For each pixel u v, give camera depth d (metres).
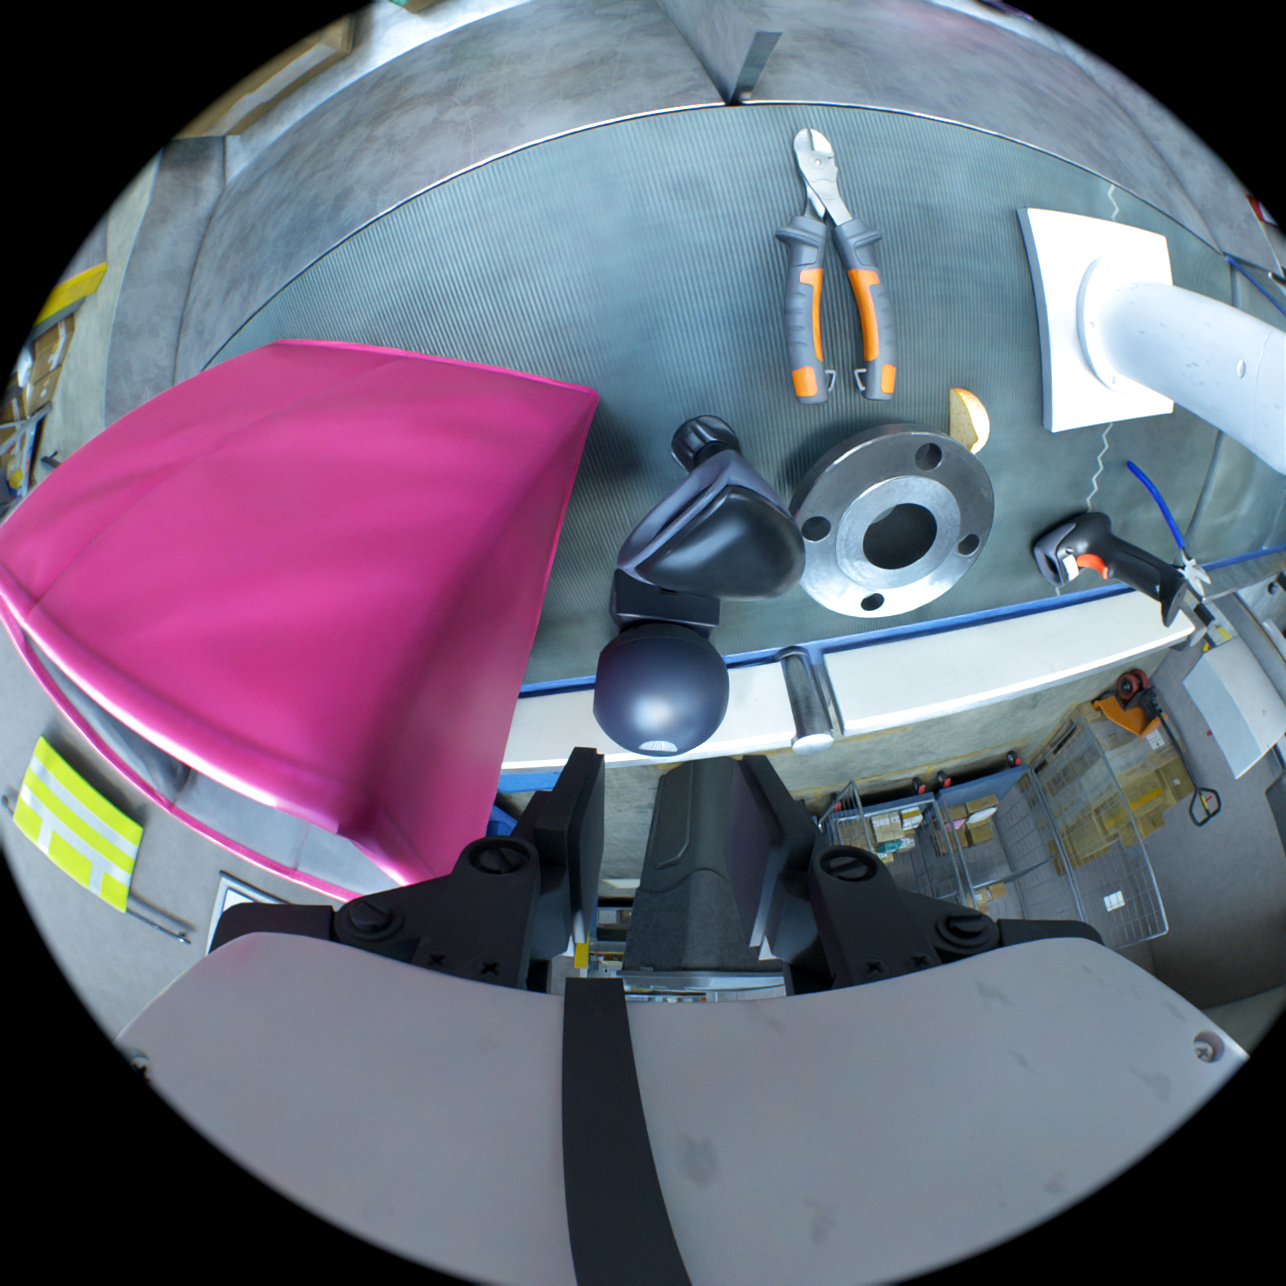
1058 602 0.400
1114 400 0.212
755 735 0.374
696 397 0.258
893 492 0.241
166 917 0.463
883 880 0.053
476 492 0.119
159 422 0.082
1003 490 0.300
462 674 0.100
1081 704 2.125
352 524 0.089
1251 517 0.267
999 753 2.490
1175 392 0.131
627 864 3.774
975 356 0.224
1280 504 0.235
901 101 0.096
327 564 0.076
